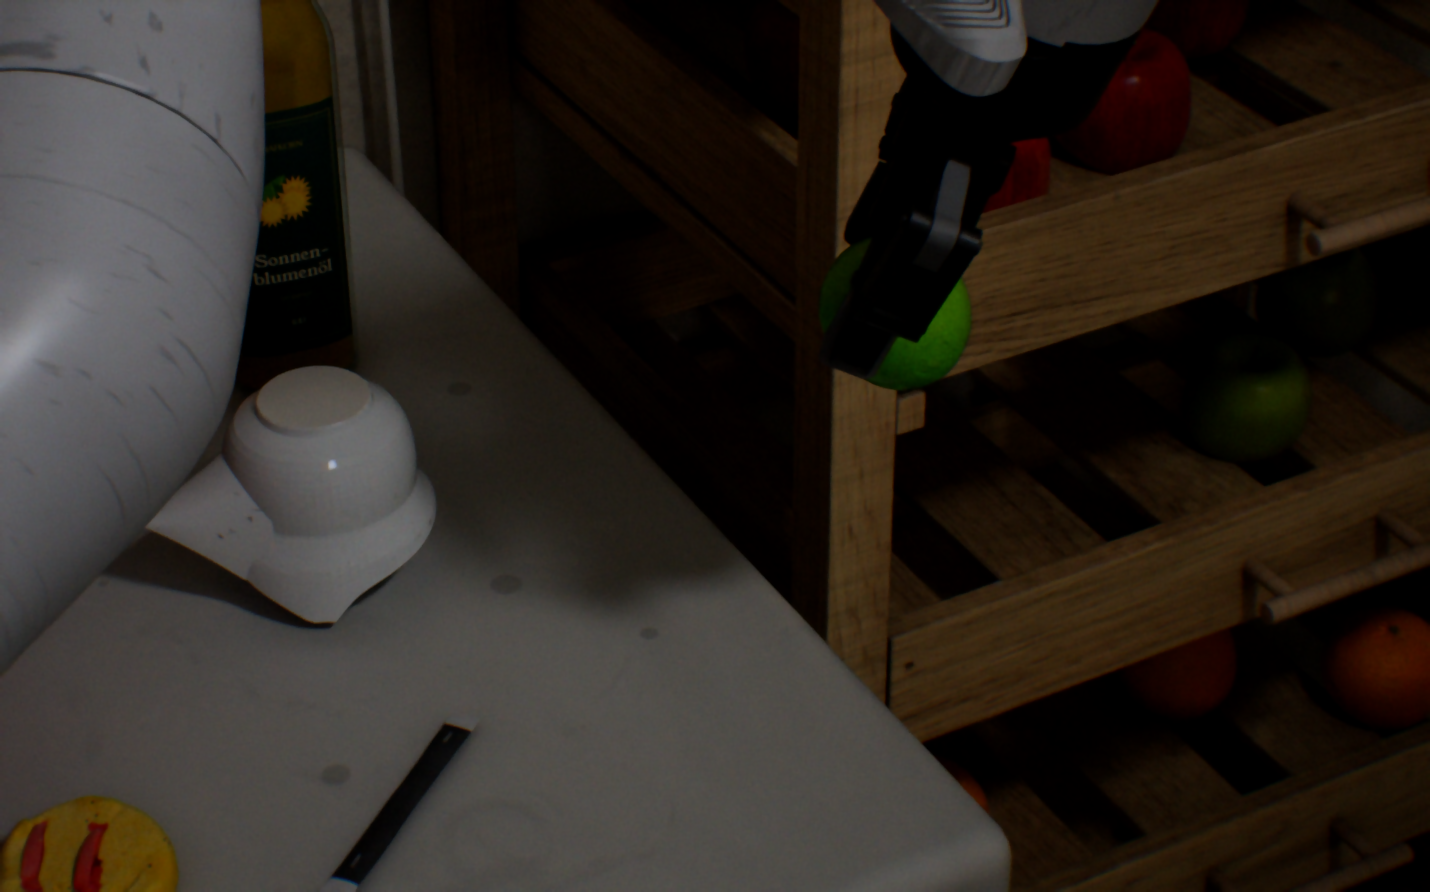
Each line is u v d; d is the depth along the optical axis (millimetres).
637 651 1112
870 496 1296
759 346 1705
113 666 1116
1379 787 1603
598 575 1156
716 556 1165
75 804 1026
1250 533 1440
